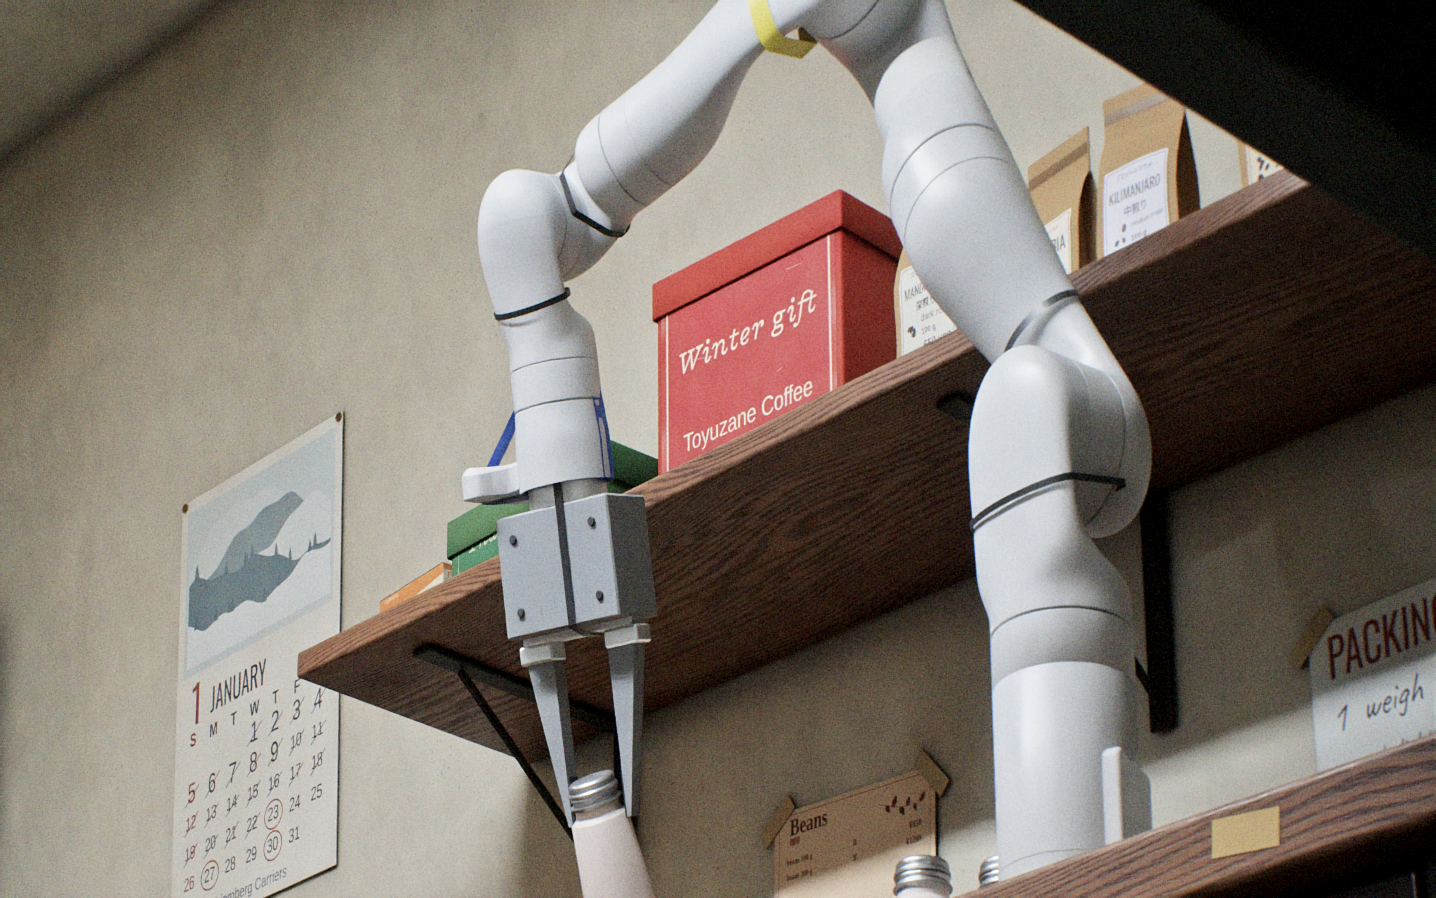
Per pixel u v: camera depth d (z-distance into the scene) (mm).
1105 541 3059
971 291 2418
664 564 3150
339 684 3404
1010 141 3250
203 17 4373
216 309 4212
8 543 4467
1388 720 2787
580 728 3492
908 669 3209
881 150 3381
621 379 3607
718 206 3547
